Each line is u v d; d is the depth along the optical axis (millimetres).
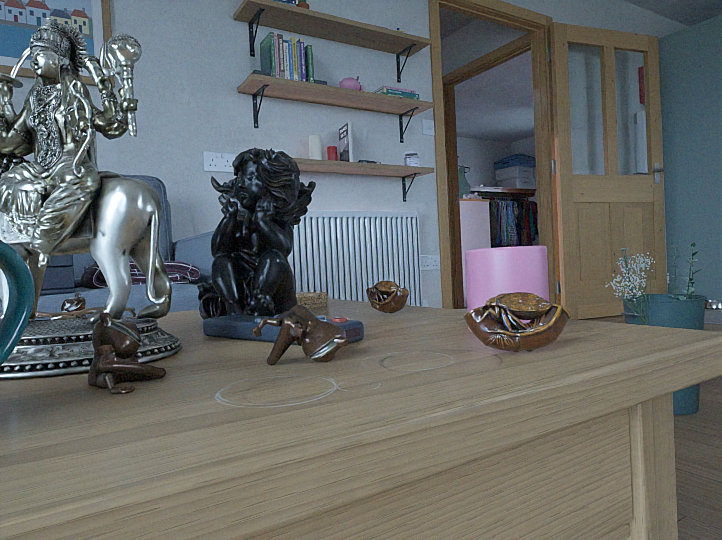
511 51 3782
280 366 315
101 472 162
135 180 380
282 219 579
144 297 1186
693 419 1375
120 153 2014
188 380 289
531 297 318
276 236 537
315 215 2372
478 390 237
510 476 284
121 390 263
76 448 186
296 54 2236
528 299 317
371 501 234
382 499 238
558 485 306
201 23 2186
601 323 429
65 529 139
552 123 3396
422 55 2832
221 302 579
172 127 2119
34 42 379
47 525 137
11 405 252
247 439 186
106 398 257
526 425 238
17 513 137
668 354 306
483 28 4010
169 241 1847
